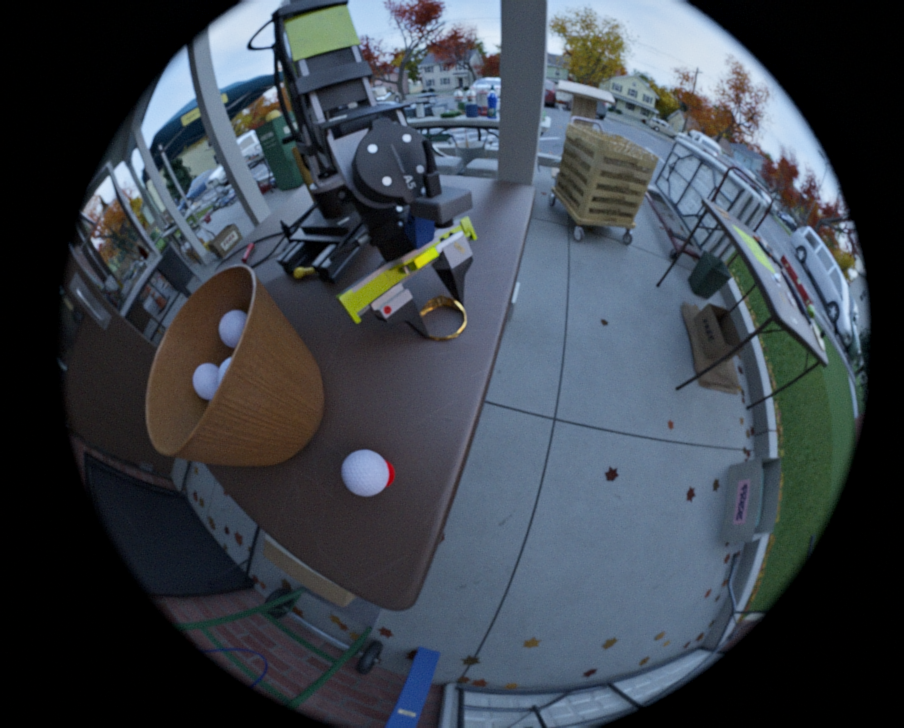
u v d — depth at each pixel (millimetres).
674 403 899
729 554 373
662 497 685
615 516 685
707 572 378
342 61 104
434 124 1150
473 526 723
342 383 275
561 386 992
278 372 156
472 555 662
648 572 508
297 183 2498
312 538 177
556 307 1213
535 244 1492
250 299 201
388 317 238
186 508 534
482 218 445
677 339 1084
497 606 536
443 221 157
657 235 1639
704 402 875
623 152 937
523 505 755
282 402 162
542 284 1300
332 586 326
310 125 130
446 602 553
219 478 195
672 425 844
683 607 307
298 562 347
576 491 763
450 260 268
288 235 415
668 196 1627
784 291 374
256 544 590
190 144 1296
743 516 397
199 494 646
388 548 179
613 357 1050
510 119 446
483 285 348
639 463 784
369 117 153
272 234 488
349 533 185
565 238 1534
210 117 350
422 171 152
